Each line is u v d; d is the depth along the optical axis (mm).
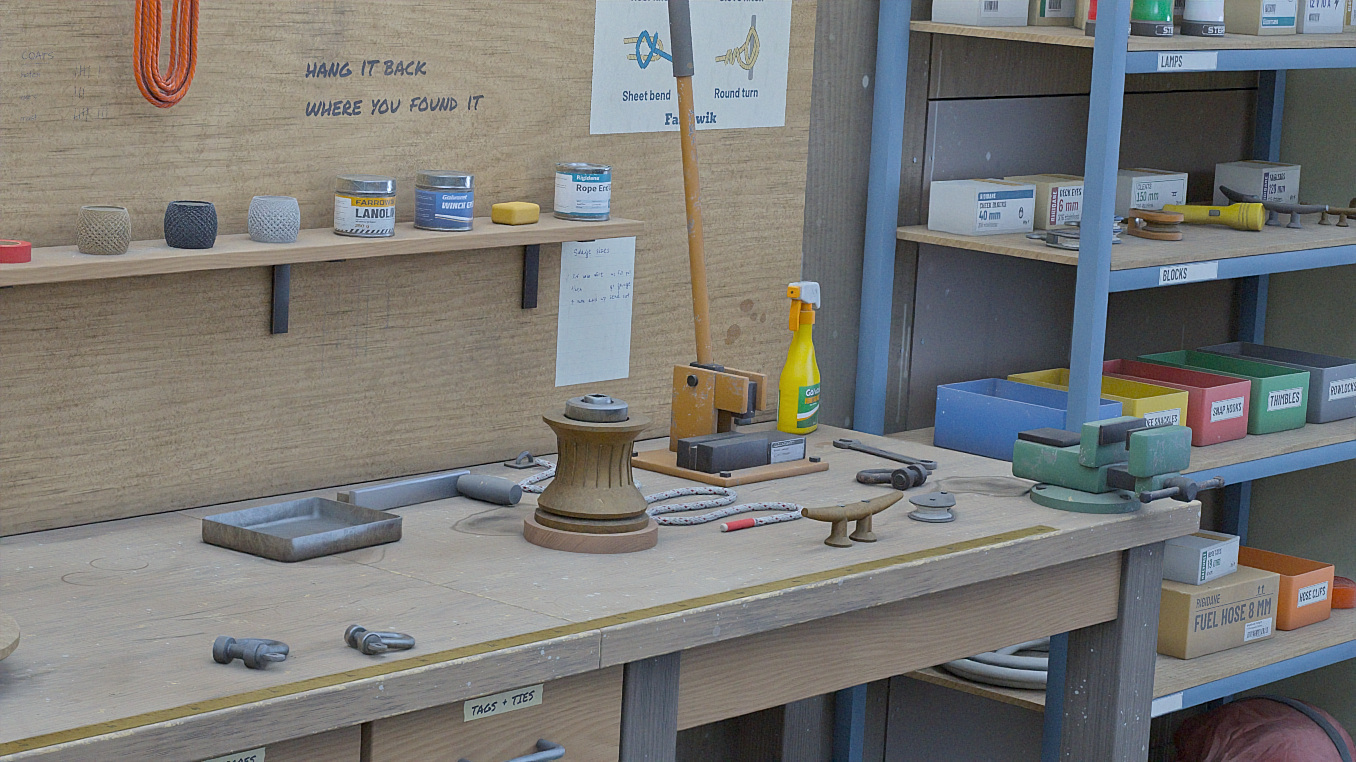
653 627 3444
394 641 3238
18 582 3452
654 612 3466
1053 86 5167
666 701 3543
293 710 3057
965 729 5254
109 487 3779
